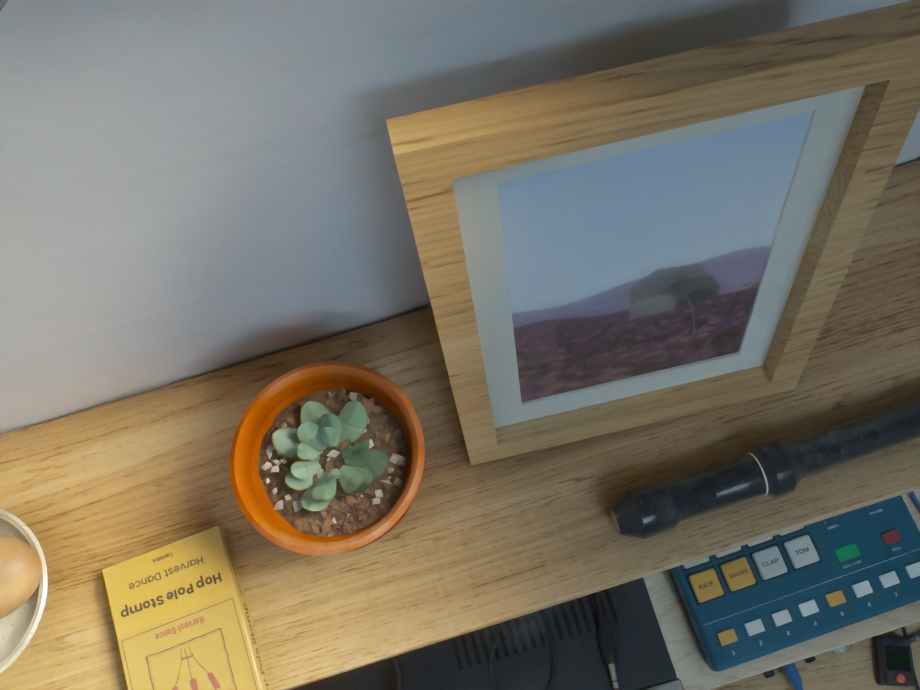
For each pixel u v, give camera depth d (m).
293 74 0.319
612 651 0.786
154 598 0.482
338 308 0.519
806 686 1.026
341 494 0.442
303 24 0.297
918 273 0.539
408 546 0.500
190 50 0.293
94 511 0.518
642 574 0.488
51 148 0.317
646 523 0.470
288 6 0.288
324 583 0.496
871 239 0.549
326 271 0.471
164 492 0.520
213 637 0.473
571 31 0.344
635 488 0.483
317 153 0.369
